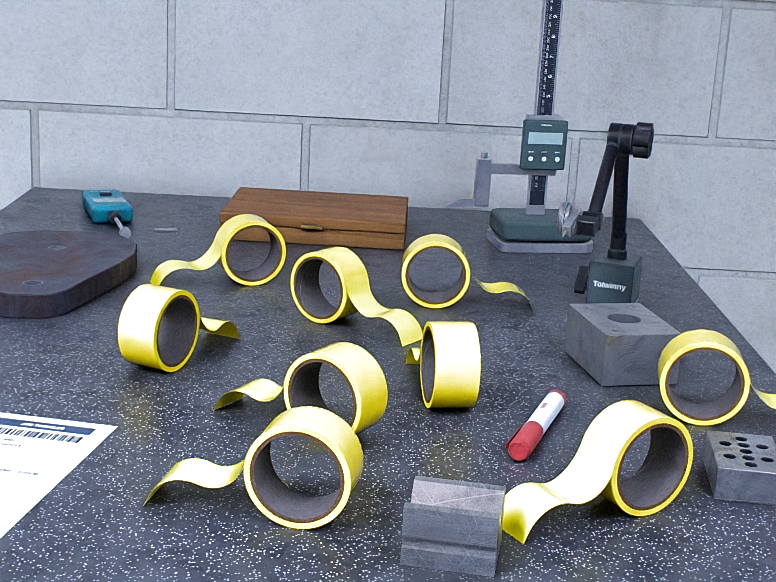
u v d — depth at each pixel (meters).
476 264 1.590
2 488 0.899
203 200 1.872
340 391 1.126
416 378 1.169
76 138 1.914
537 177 1.683
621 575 0.824
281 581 0.793
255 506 0.894
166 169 1.927
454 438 1.034
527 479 0.963
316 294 1.349
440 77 1.890
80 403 1.065
